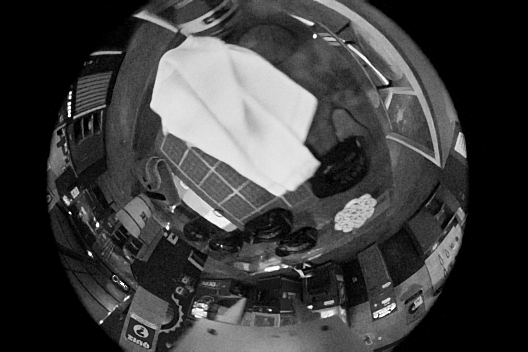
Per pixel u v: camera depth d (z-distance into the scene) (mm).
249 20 52
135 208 198
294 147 126
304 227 215
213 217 333
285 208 194
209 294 3153
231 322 65
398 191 796
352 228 209
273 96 102
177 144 153
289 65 92
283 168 149
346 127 120
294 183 160
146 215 228
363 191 166
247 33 67
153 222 1818
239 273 2499
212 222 351
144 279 476
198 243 341
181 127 117
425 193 650
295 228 234
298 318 67
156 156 179
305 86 104
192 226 222
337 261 1757
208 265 2543
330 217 208
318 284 1488
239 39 74
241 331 50
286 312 1486
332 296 1130
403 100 315
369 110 97
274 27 59
